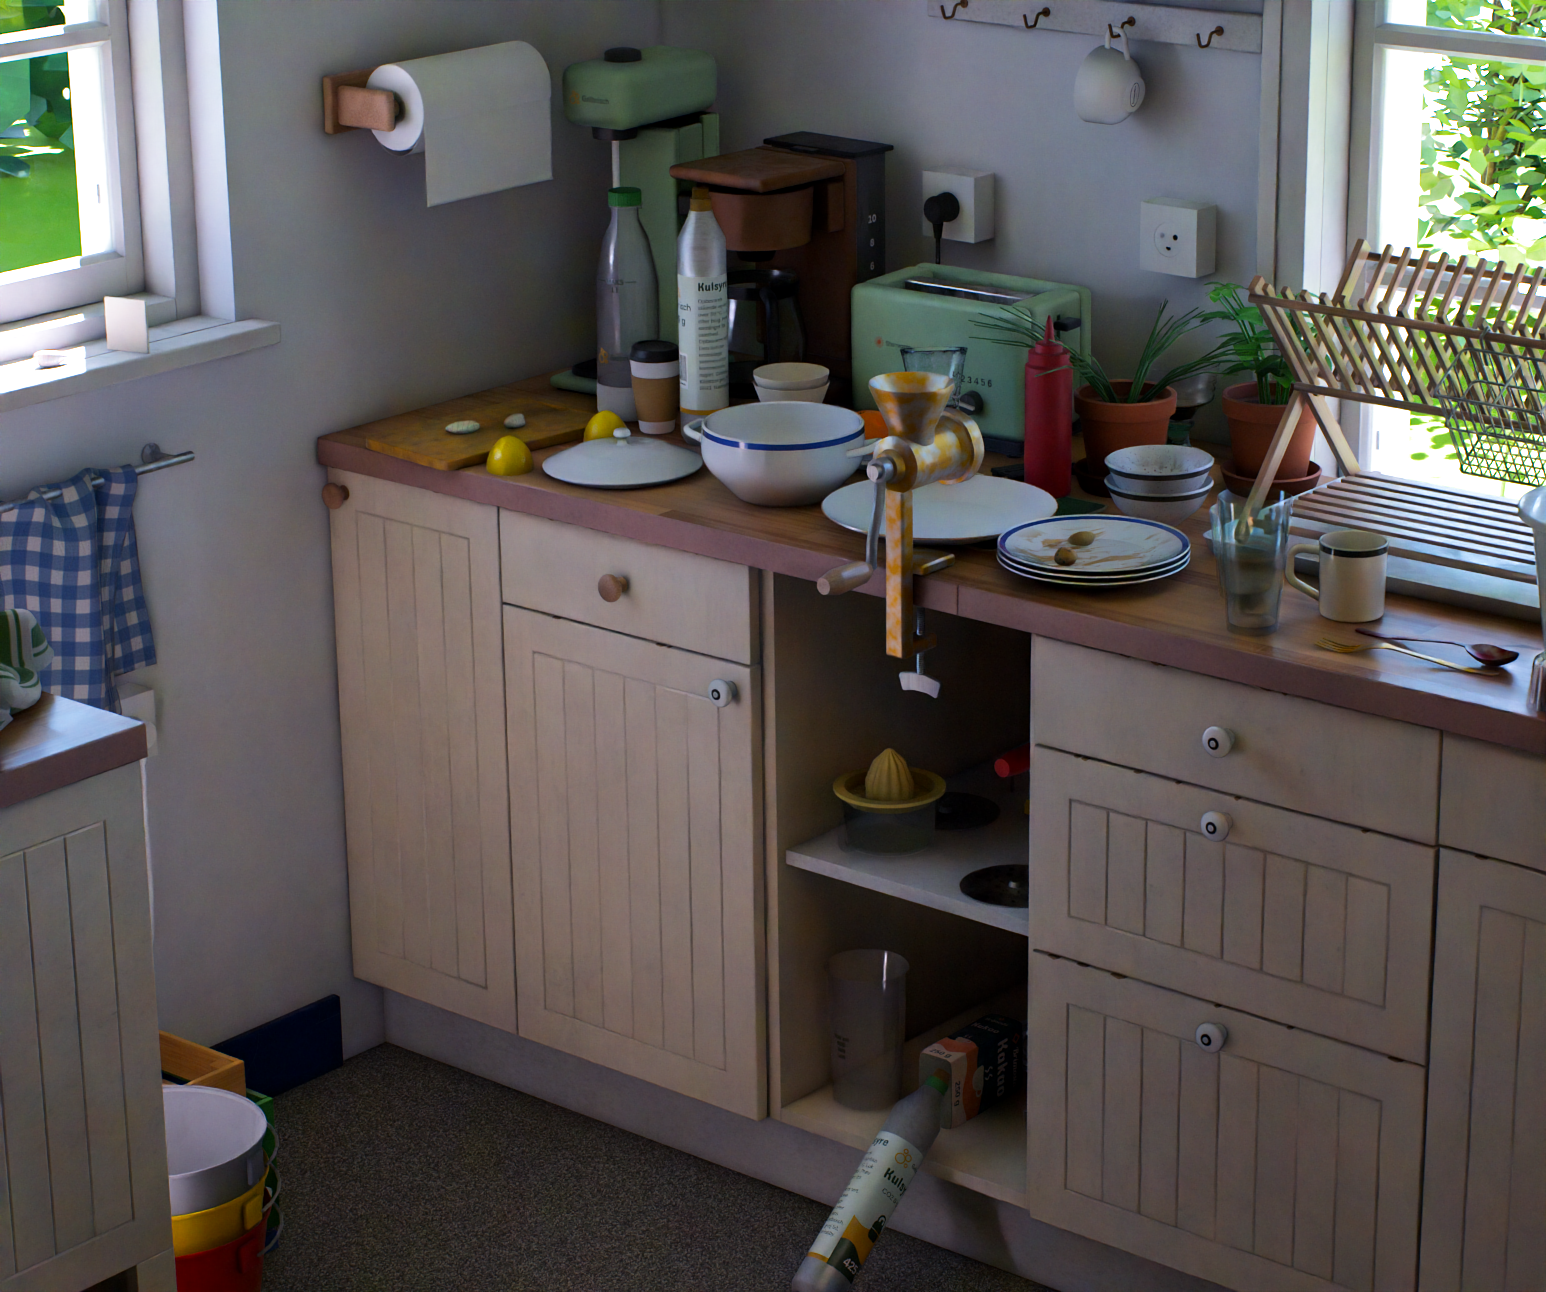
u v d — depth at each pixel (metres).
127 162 4.432
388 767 4.683
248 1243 3.952
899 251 4.779
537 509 4.376
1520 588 3.939
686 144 4.767
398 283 4.662
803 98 4.821
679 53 4.752
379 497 4.569
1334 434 4.175
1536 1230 3.713
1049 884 4.018
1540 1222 3.708
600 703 4.404
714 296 4.479
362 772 4.718
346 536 4.627
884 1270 4.284
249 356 4.490
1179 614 3.876
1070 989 4.035
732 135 4.916
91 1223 3.669
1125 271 4.555
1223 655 3.776
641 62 4.688
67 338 4.344
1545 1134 3.678
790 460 4.221
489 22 4.700
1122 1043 4.006
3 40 4.262
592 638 4.386
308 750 4.695
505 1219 4.417
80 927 3.584
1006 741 4.624
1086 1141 4.074
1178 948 3.925
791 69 4.822
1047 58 4.553
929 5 4.630
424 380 4.731
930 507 4.237
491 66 4.543
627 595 4.330
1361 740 3.706
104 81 4.391
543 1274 4.284
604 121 4.667
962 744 4.551
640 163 4.786
